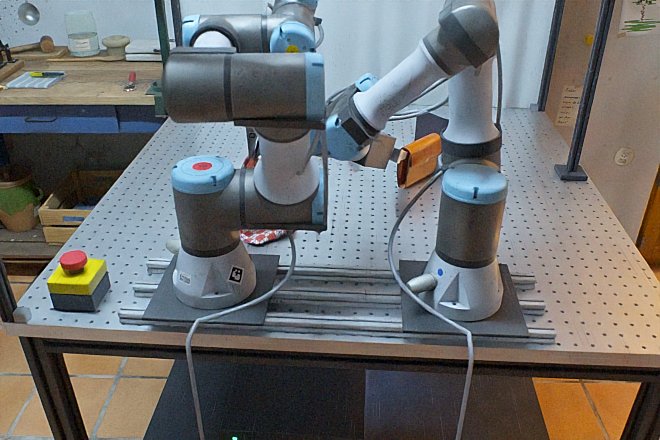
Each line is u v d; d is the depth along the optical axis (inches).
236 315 35.12
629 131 80.17
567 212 47.93
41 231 99.42
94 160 109.74
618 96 77.72
